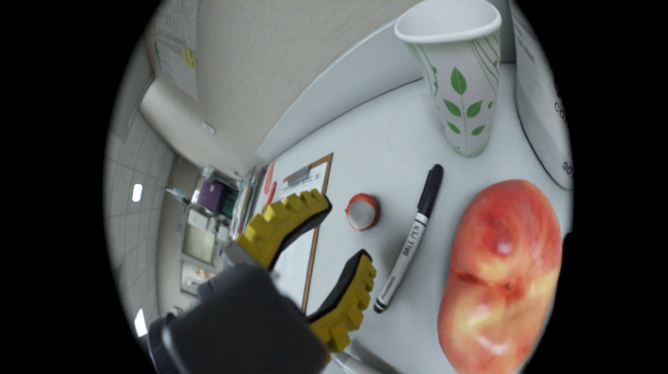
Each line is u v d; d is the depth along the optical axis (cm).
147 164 82.8
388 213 15.2
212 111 40.1
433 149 13.3
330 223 21.5
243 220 72.8
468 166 9.9
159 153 118.4
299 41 18.3
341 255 18.0
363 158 20.9
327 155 27.9
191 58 16.6
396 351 9.0
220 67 22.4
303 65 22.7
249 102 34.4
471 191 9.3
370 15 12.7
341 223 19.9
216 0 7.3
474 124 6.7
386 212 15.5
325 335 5.0
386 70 18.0
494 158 7.8
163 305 112.9
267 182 54.7
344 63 19.1
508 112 6.4
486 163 8.4
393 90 20.7
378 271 13.8
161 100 29.2
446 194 11.1
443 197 11.3
